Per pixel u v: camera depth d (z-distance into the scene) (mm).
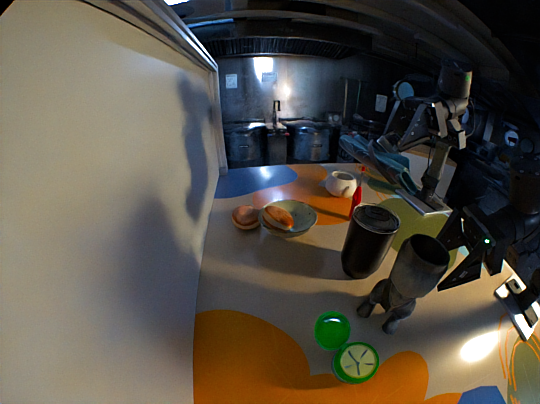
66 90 65
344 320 280
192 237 429
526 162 101
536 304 215
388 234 319
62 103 66
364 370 221
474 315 291
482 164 1467
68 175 91
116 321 129
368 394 217
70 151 90
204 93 595
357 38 1182
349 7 835
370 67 2087
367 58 1988
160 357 181
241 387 241
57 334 58
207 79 630
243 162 2898
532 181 91
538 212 106
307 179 874
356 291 400
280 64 2017
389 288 285
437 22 669
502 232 137
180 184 376
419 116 232
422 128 254
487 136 2820
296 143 2067
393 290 262
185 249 372
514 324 220
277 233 487
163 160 289
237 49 1627
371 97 2421
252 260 482
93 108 106
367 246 346
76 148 96
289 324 344
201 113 566
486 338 231
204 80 578
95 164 125
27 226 52
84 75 77
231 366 272
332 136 2050
